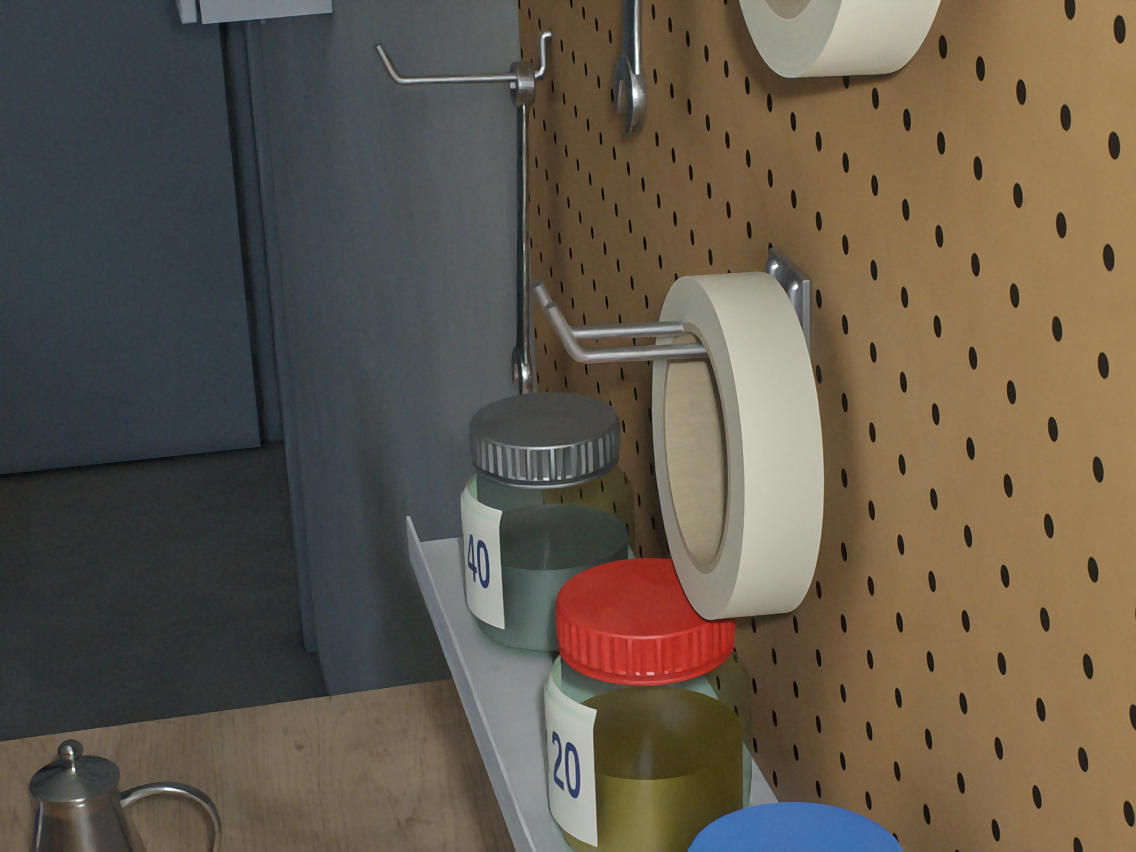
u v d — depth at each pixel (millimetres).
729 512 704
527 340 1126
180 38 4163
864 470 687
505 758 868
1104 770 534
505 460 913
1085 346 516
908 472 647
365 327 2313
